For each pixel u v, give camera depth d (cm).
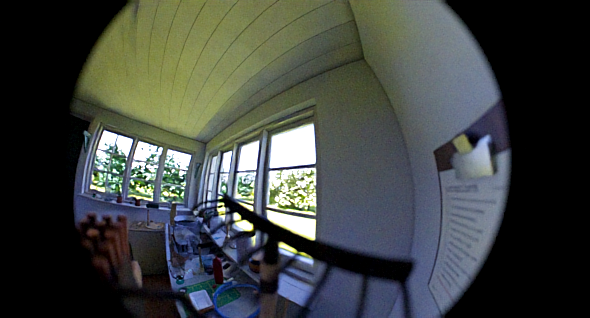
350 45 38.6
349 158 40.8
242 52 45.7
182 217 99.5
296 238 9.3
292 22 31.4
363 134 39.3
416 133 20.7
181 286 23.8
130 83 34.4
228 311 20.6
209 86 66.4
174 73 46.9
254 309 25.0
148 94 54.2
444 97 7.7
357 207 34.6
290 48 45.0
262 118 83.9
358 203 34.8
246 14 26.1
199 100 79.0
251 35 36.9
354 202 35.7
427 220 14.7
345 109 46.0
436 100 9.9
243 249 53.9
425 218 15.8
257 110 92.6
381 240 26.1
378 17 12.4
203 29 27.8
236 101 86.2
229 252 60.9
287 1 21.7
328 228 38.4
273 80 67.1
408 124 24.3
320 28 33.0
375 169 34.1
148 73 37.0
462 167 5.6
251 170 94.3
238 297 30.4
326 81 56.1
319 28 33.1
